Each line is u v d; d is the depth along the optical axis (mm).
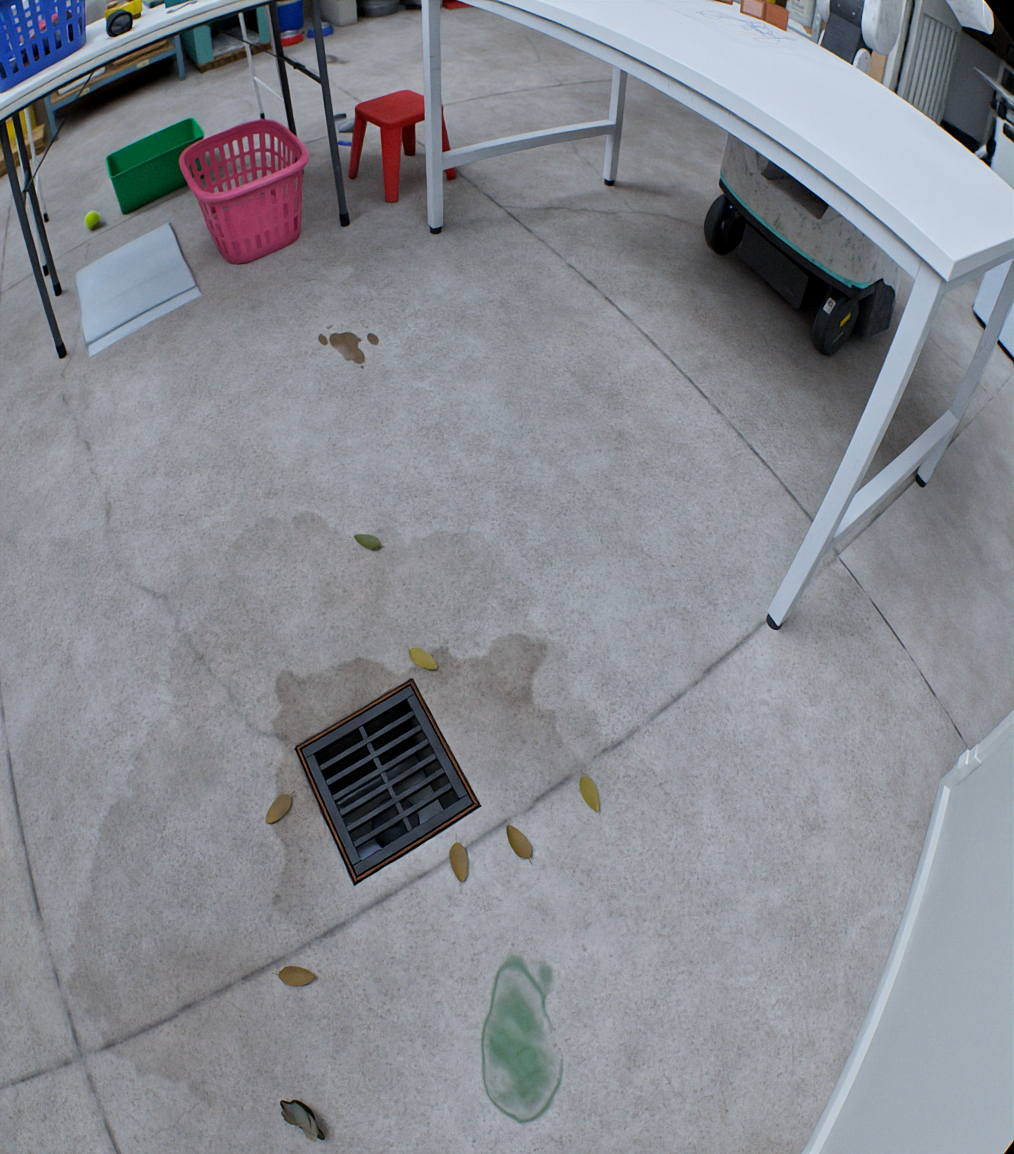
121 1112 745
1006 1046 412
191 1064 801
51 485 1372
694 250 1819
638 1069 802
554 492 1325
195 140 2006
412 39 3024
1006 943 529
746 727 1068
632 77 2727
